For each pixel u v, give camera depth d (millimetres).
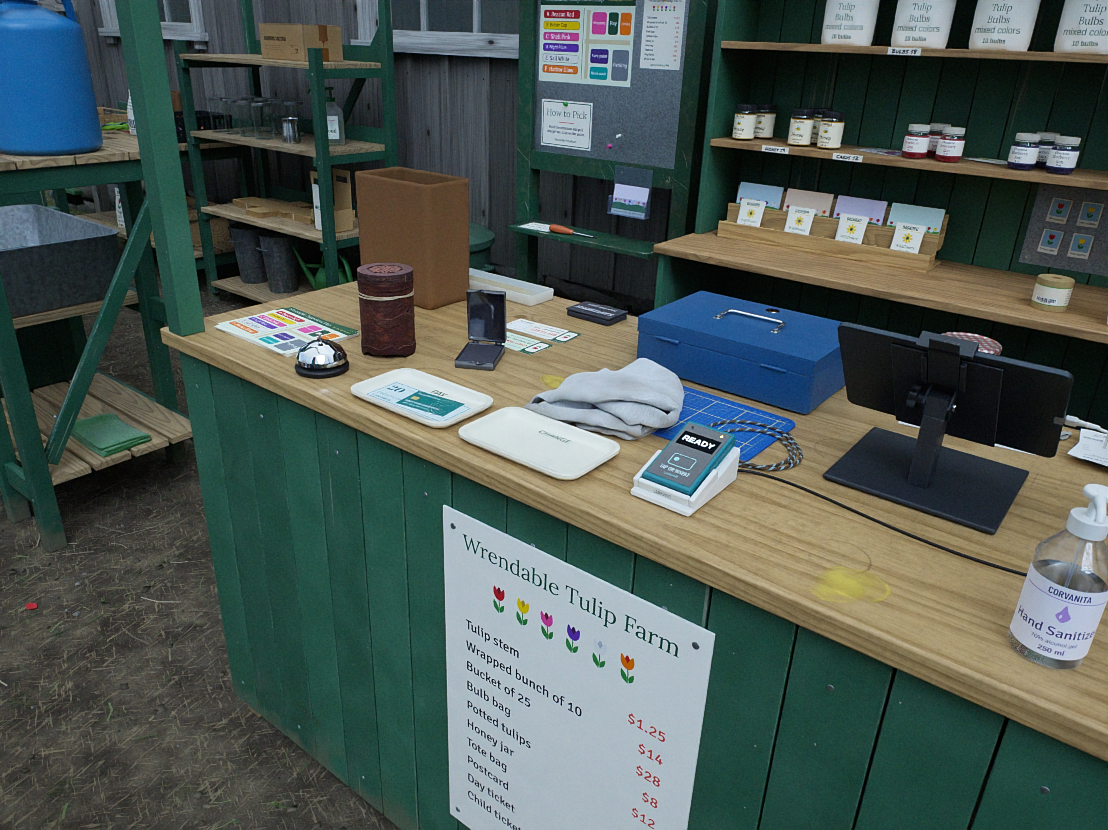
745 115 2538
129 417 2730
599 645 1035
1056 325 1949
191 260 1409
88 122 2161
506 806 1280
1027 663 739
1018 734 735
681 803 1030
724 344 1259
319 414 1276
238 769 1708
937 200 2465
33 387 3188
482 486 1088
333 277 3851
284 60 3689
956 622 789
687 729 984
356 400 1215
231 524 1584
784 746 906
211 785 1670
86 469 2391
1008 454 1123
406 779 1462
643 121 2976
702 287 2841
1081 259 2285
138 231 2331
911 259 2358
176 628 2100
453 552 1164
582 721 1101
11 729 1785
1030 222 2333
